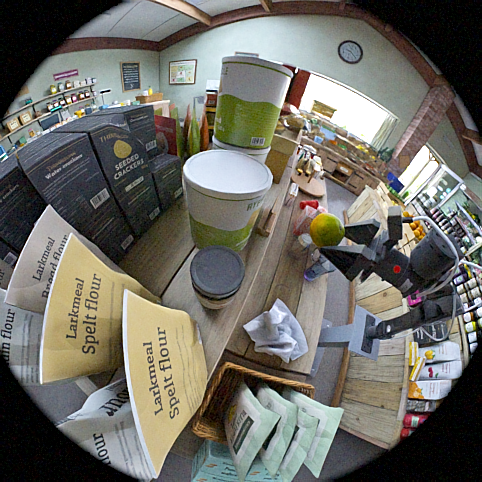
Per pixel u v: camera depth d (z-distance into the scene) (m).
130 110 0.176
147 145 0.262
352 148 2.340
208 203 0.184
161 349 0.072
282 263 0.635
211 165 0.200
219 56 2.093
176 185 0.334
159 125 0.290
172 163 0.281
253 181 0.191
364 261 0.181
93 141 0.112
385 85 1.269
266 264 0.620
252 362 0.404
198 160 0.204
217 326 0.221
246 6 0.899
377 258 0.174
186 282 0.256
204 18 1.141
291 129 0.631
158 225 0.316
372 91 1.527
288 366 0.388
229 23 1.341
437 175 1.698
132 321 0.057
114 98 2.138
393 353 0.510
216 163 0.206
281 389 0.348
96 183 0.144
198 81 2.744
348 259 0.228
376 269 0.195
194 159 0.205
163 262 0.269
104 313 0.082
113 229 0.207
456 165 1.150
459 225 0.490
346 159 2.286
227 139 0.246
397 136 1.863
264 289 0.554
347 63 1.353
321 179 1.245
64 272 0.058
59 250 0.087
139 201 0.244
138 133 0.224
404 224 0.902
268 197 0.441
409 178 4.768
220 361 0.391
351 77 1.544
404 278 0.154
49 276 0.070
